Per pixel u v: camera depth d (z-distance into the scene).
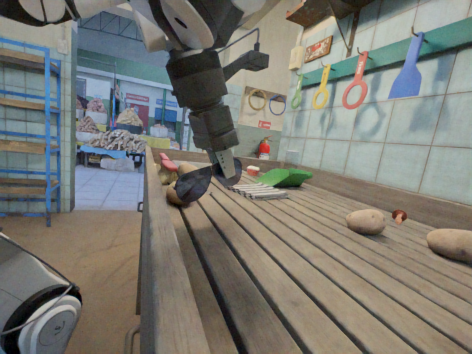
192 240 0.402
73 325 0.515
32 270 0.454
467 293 0.321
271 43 2.856
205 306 0.229
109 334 1.101
